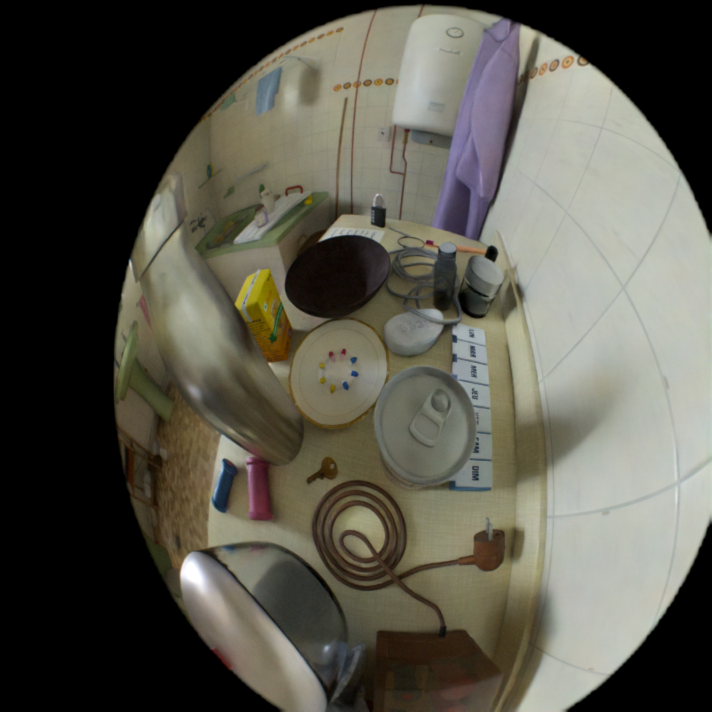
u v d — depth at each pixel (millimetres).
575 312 179
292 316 276
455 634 127
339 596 139
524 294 305
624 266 99
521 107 229
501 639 125
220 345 65
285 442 154
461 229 663
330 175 1024
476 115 281
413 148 898
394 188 1148
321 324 256
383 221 412
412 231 439
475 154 390
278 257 881
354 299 307
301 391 218
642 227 63
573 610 74
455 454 131
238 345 81
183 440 626
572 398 174
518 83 189
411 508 201
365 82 450
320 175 1008
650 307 74
